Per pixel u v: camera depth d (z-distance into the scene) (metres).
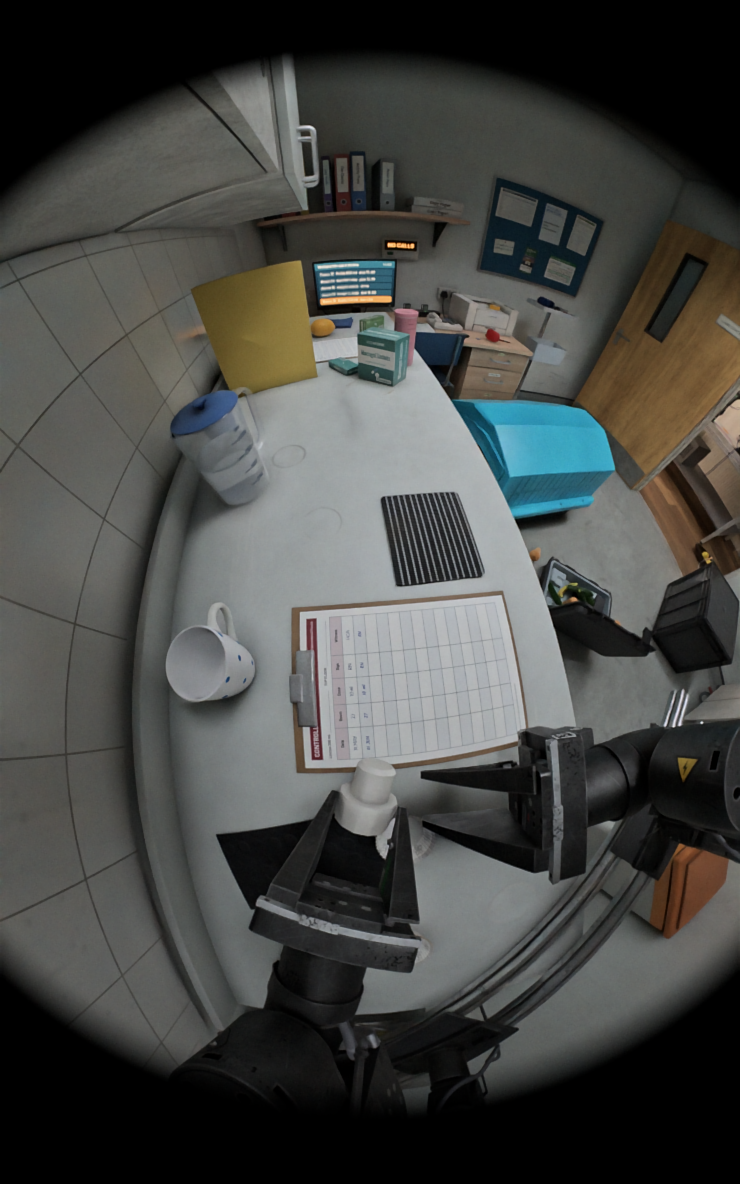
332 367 0.634
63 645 0.182
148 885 0.159
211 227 0.322
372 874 0.225
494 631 0.345
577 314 1.188
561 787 0.108
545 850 0.093
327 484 0.452
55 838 0.091
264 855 0.233
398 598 0.370
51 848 0.081
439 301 1.277
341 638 0.346
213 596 0.374
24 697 0.122
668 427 1.110
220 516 0.432
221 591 0.377
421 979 0.139
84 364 0.175
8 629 0.119
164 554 0.354
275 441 0.506
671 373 0.885
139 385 0.292
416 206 0.587
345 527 0.416
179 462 0.415
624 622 1.230
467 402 1.084
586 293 0.999
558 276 0.939
